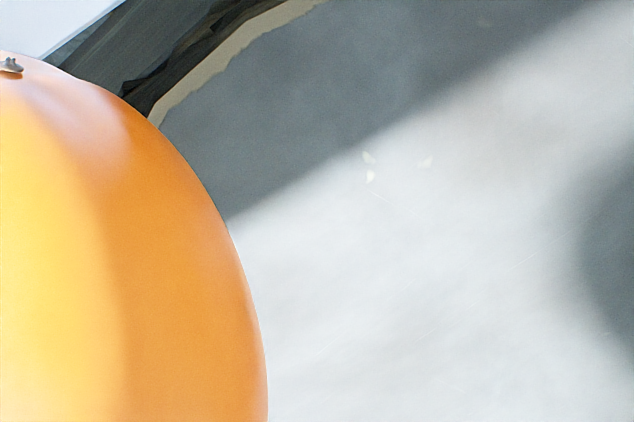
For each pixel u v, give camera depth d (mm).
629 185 307
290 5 271
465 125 293
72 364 164
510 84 286
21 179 166
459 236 315
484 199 308
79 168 170
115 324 167
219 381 177
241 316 183
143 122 184
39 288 163
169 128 291
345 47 278
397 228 313
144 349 169
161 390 170
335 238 314
